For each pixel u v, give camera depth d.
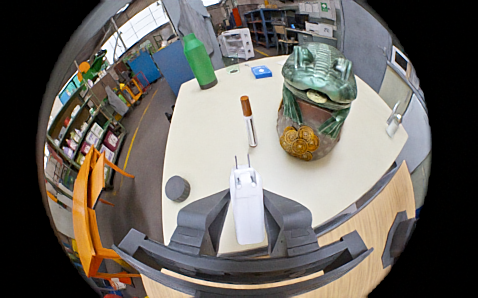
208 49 1.253
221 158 0.267
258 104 0.334
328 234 0.178
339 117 0.167
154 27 6.370
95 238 0.228
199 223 0.062
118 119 2.356
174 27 0.937
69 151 0.568
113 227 0.942
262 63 0.503
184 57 1.289
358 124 0.217
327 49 0.117
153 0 3.356
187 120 0.374
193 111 0.393
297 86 0.123
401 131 0.130
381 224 0.106
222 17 7.484
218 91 0.426
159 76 3.471
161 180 1.185
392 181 0.142
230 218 0.196
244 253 0.505
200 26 0.972
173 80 1.519
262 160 0.242
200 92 0.459
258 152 0.254
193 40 0.298
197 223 0.062
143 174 1.302
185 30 0.967
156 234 0.858
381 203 0.140
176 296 0.139
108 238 0.836
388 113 0.187
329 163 0.199
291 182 0.204
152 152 1.469
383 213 0.119
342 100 0.097
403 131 0.123
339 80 0.090
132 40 6.352
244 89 0.394
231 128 0.307
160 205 1.025
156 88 3.118
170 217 0.217
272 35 2.969
